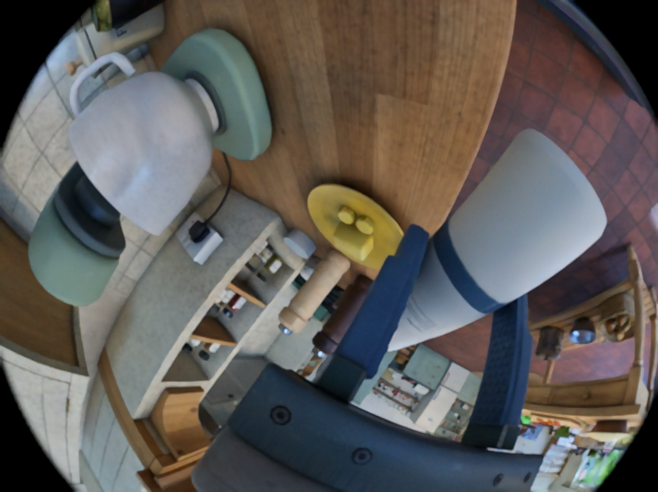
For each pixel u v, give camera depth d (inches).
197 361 20.97
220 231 17.81
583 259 22.04
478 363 120.17
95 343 11.25
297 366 56.47
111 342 12.80
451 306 3.08
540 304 41.76
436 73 3.05
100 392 9.51
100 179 2.91
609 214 11.65
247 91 5.48
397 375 164.42
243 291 18.90
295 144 8.61
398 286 2.72
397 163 6.29
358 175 8.00
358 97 4.92
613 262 13.66
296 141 8.38
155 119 3.78
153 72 3.18
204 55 4.03
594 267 19.61
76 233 2.79
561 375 49.93
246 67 4.75
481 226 2.34
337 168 8.41
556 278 31.95
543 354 31.78
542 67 8.19
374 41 3.05
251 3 2.52
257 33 3.81
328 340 14.61
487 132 24.91
